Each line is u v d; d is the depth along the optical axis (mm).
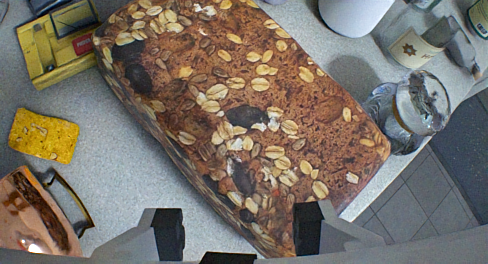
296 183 258
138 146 370
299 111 276
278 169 260
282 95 278
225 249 355
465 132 1578
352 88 442
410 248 93
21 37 353
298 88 281
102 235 335
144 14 289
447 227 1408
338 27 441
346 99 282
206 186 278
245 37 289
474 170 1525
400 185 1421
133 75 272
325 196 256
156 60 276
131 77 272
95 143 361
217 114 268
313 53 445
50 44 369
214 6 295
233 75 278
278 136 268
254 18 294
